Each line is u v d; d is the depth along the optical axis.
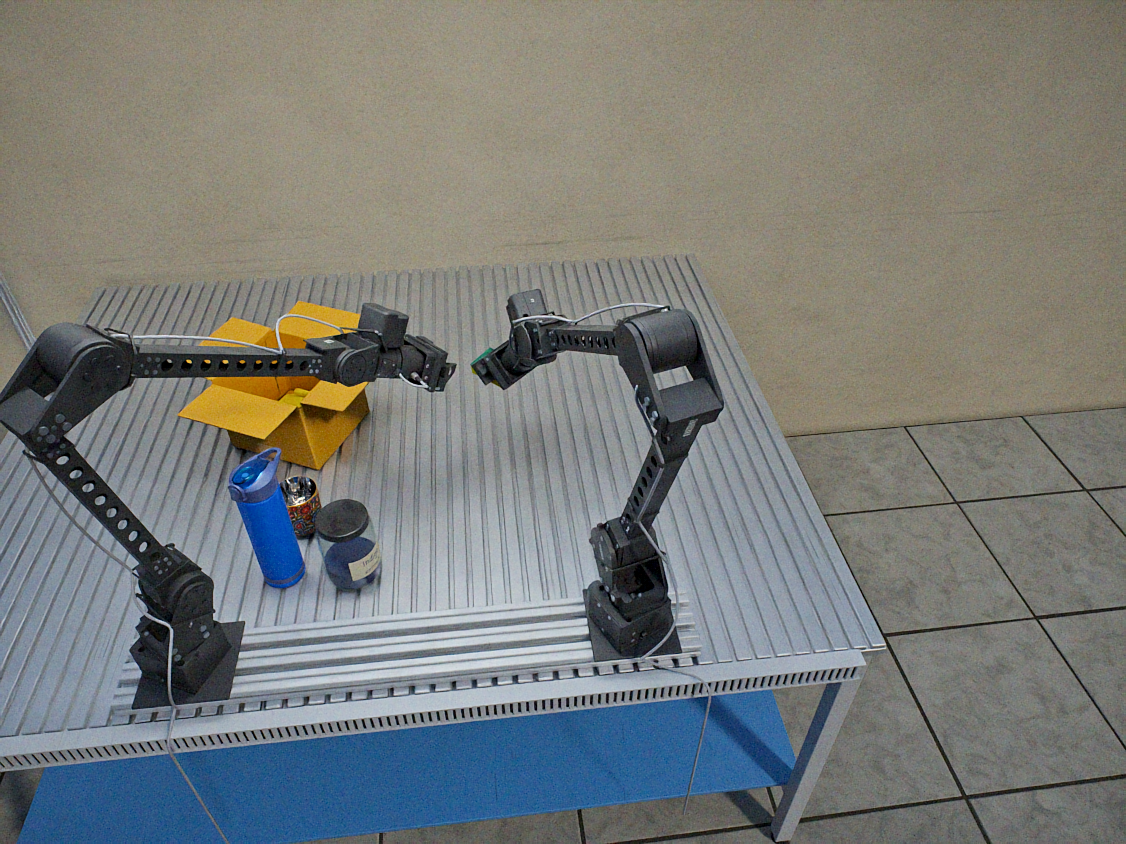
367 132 2.010
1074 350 2.800
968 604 2.340
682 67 2.005
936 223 2.394
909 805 1.905
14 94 1.853
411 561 1.437
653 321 0.917
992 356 2.769
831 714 1.461
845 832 1.856
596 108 2.044
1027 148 2.272
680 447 0.962
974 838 1.846
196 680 1.193
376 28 1.860
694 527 1.503
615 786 1.703
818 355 2.667
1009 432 2.914
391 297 2.104
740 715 1.826
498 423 1.723
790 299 2.505
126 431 1.703
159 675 1.192
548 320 1.265
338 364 1.219
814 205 2.303
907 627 2.280
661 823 1.871
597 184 2.177
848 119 2.149
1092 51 2.113
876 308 2.571
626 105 2.049
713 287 2.440
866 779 1.950
